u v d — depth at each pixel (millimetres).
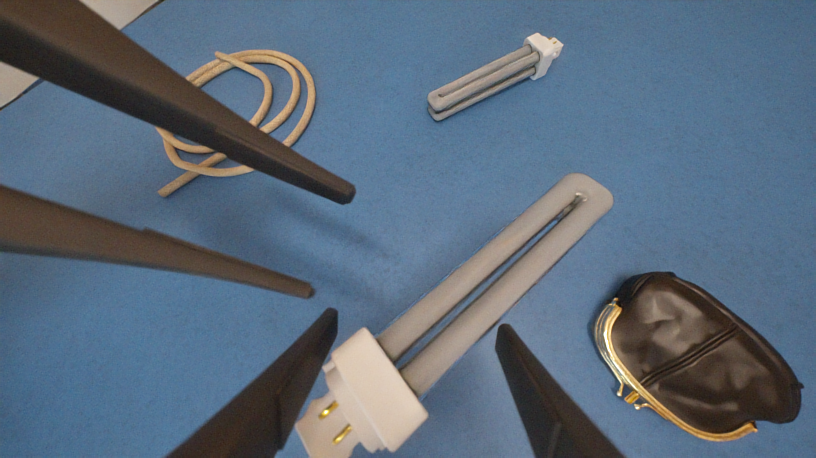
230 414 54
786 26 293
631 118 273
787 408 153
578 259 228
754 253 214
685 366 169
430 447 192
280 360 71
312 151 306
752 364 160
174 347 240
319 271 251
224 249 272
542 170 263
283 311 241
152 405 224
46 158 355
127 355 243
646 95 281
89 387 236
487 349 211
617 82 291
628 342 184
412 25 368
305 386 76
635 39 311
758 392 158
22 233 56
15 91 413
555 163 264
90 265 284
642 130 266
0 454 224
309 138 314
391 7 388
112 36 71
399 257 247
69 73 74
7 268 295
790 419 155
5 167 357
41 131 377
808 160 236
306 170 88
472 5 368
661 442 178
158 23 446
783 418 154
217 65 378
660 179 245
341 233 263
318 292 244
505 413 194
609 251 227
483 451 187
